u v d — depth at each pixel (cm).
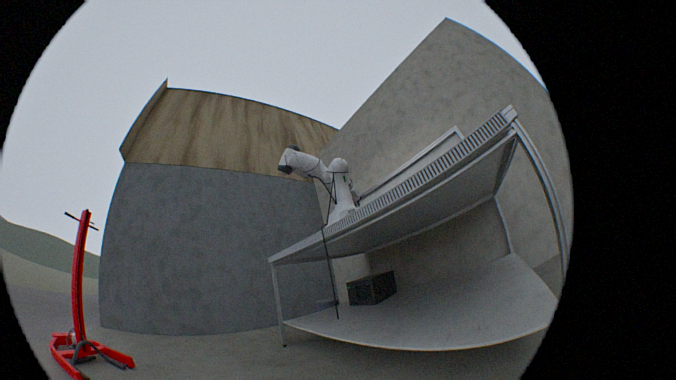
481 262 75.3
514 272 27.6
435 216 89.3
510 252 49.9
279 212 256.1
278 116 368.7
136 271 137.5
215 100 304.8
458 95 83.4
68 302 101.7
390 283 127.4
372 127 195.2
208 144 250.6
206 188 220.1
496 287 32.2
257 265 207.8
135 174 176.7
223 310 166.1
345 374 56.7
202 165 230.7
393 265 163.2
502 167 29.9
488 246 71.3
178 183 203.7
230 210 223.1
